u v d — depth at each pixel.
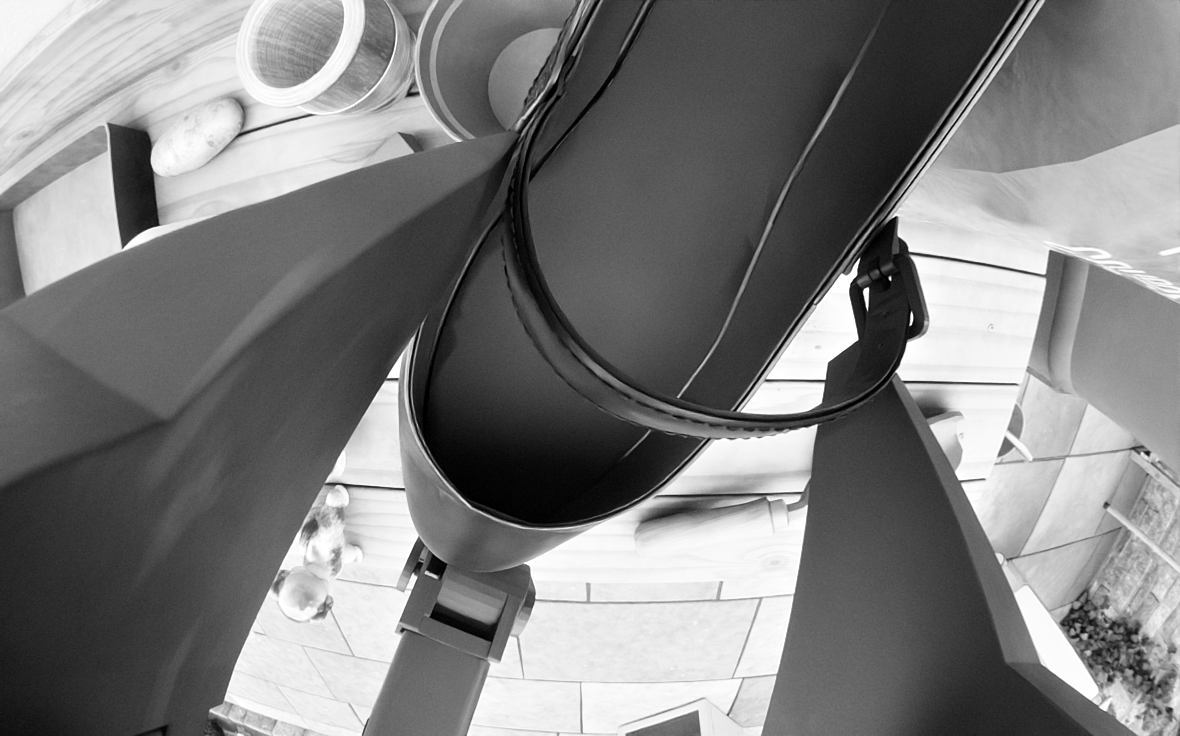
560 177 0.100
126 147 0.249
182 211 0.306
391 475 0.398
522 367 0.134
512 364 0.134
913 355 0.323
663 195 0.101
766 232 0.103
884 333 0.063
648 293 0.118
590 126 0.091
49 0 0.100
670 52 0.078
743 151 0.089
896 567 0.054
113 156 0.236
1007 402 0.331
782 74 0.076
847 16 0.066
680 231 0.106
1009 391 0.327
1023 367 0.316
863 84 0.072
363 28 0.174
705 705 1.848
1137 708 0.937
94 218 0.303
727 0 0.069
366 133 0.283
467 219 0.053
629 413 0.053
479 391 0.138
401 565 0.444
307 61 0.225
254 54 0.180
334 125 0.280
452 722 0.213
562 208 0.106
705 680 1.847
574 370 0.051
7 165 0.258
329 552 0.379
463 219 0.051
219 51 0.250
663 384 0.132
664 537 0.367
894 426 0.061
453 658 0.233
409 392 0.106
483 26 0.215
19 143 0.228
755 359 0.104
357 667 1.985
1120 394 0.270
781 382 0.342
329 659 1.988
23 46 0.121
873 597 0.056
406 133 0.283
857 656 0.054
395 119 0.279
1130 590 1.282
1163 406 0.210
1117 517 1.273
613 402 0.052
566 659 1.803
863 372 0.062
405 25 0.218
